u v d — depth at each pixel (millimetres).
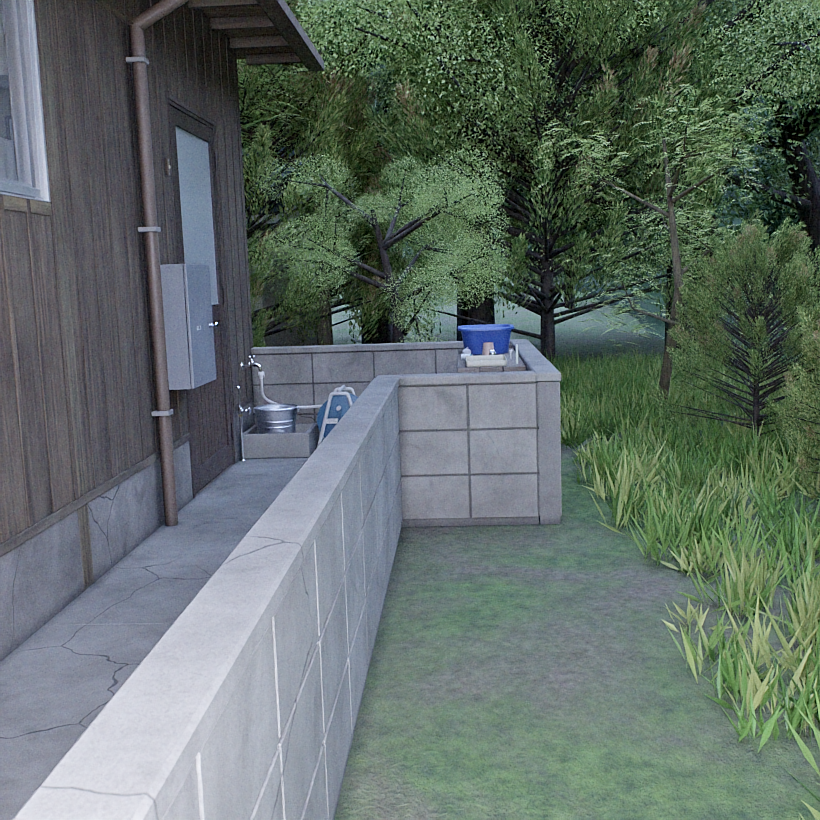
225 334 5858
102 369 3838
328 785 1966
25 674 2833
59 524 3394
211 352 4868
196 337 4601
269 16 5295
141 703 1062
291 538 1714
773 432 6046
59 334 3437
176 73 4965
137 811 846
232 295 6052
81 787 888
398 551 4071
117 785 890
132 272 4219
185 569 3815
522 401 4348
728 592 3126
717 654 2874
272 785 1420
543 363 4762
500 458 4391
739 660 2571
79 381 3604
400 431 4404
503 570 3763
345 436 2790
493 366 4905
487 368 4883
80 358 3620
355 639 2495
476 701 2623
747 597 3136
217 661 1171
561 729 2446
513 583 3602
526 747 2360
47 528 3296
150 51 4550
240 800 1224
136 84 4220
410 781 2221
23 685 2755
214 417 5582
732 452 5574
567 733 2424
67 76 3568
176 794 963
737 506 4313
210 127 5626
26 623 3121
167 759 935
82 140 3695
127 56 4228
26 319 3179
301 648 1695
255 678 1327
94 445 3720
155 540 4260
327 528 2048
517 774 2235
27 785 2201
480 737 2419
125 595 3521
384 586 3394
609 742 2371
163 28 4760
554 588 3530
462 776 2235
